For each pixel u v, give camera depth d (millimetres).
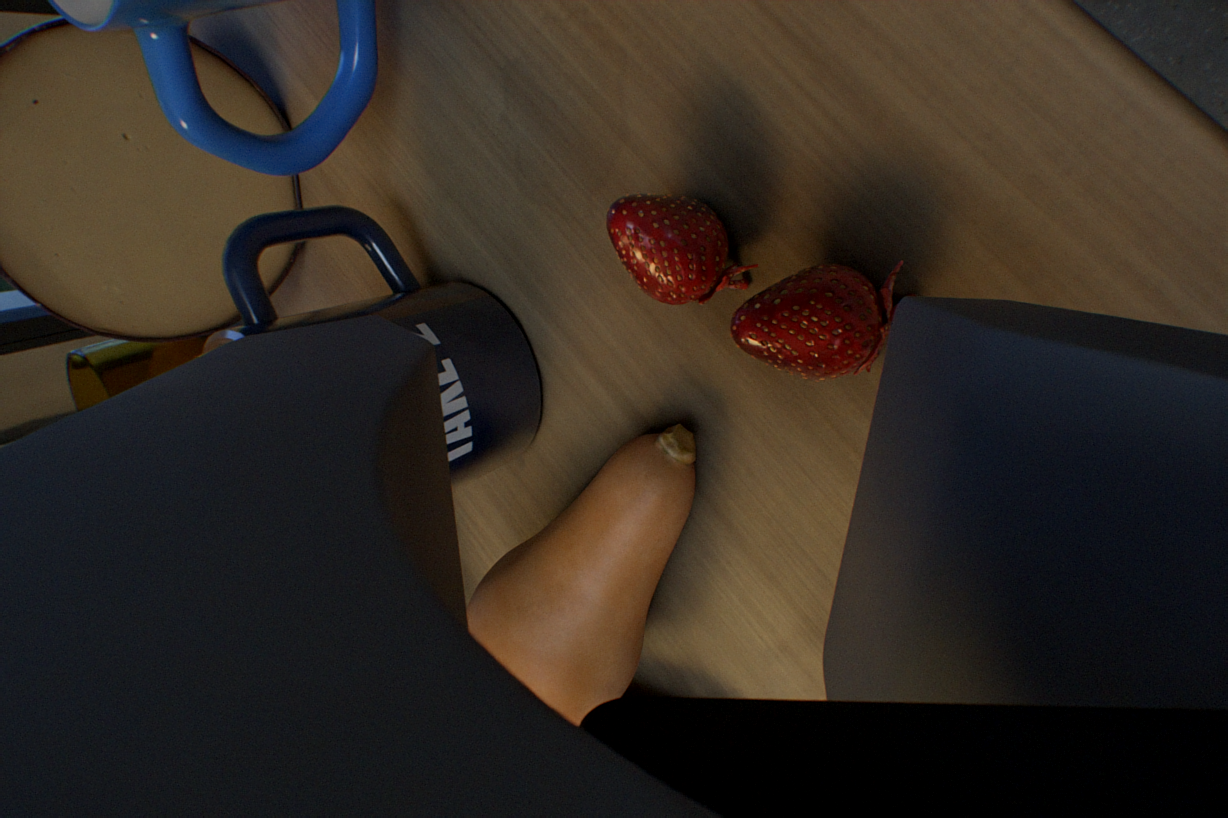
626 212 186
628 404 255
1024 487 59
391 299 258
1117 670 53
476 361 254
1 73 259
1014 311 70
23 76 263
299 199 343
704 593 262
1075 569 55
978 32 155
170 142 300
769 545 236
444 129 268
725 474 238
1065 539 56
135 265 309
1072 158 152
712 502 246
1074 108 149
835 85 177
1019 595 61
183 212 313
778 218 197
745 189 200
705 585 261
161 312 323
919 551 73
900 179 174
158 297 320
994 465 62
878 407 91
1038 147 155
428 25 255
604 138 224
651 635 289
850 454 207
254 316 235
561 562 237
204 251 325
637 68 209
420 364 51
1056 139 152
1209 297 145
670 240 186
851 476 209
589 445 275
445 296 267
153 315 321
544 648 236
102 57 275
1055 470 56
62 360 2421
